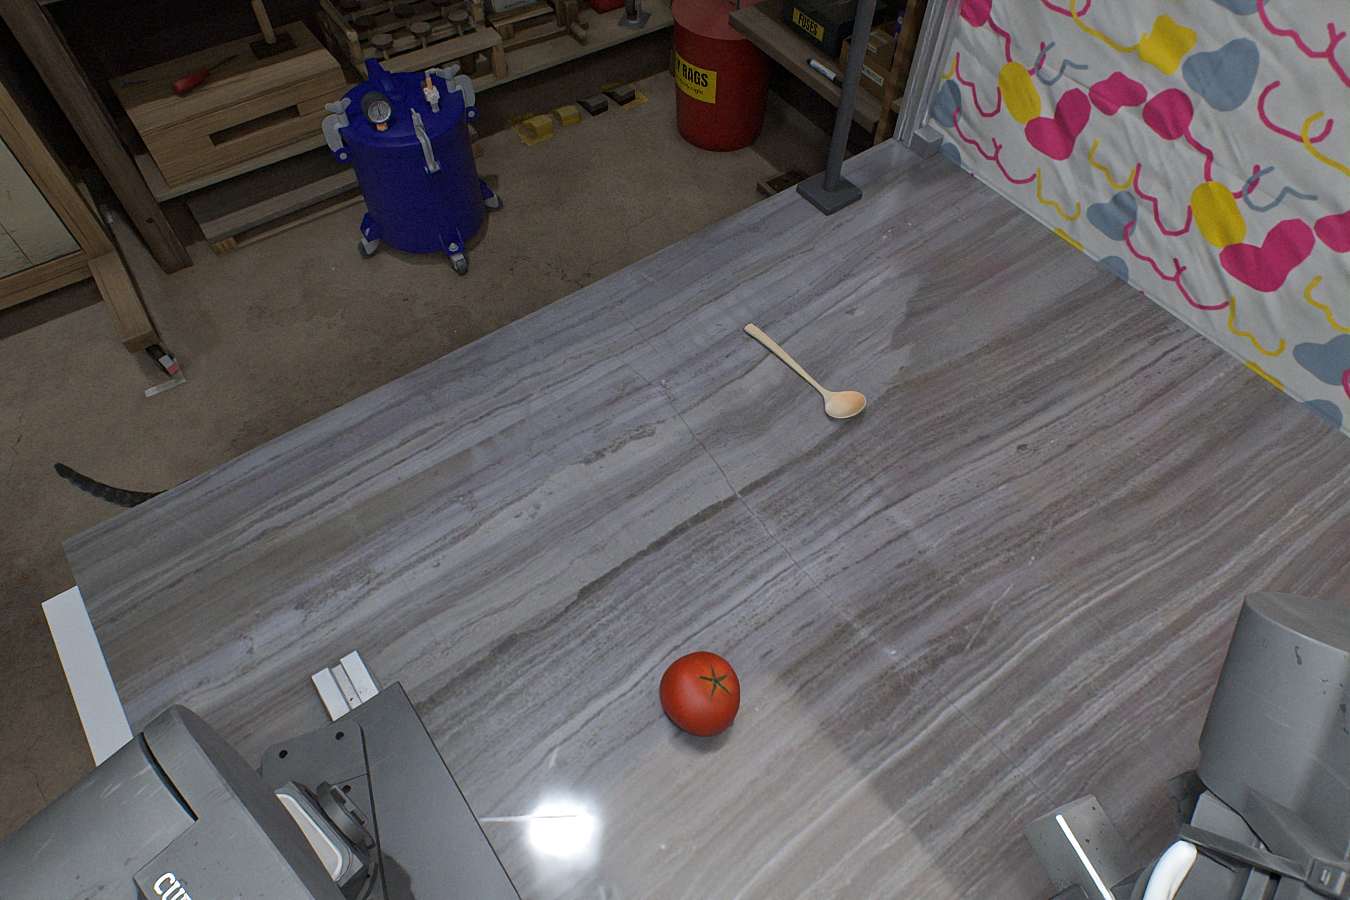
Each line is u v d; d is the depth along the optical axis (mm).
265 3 2355
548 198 2466
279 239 2346
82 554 771
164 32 2265
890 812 657
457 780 665
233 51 2198
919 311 964
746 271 996
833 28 1957
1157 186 910
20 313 2173
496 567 771
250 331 2151
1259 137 805
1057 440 864
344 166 2417
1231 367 924
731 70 2369
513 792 661
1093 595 765
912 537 796
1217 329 933
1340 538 804
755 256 1011
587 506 809
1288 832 207
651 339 933
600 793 661
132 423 1981
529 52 2507
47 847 228
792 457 846
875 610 753
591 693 706
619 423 866
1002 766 678
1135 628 748
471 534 790
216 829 229
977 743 688
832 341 936
